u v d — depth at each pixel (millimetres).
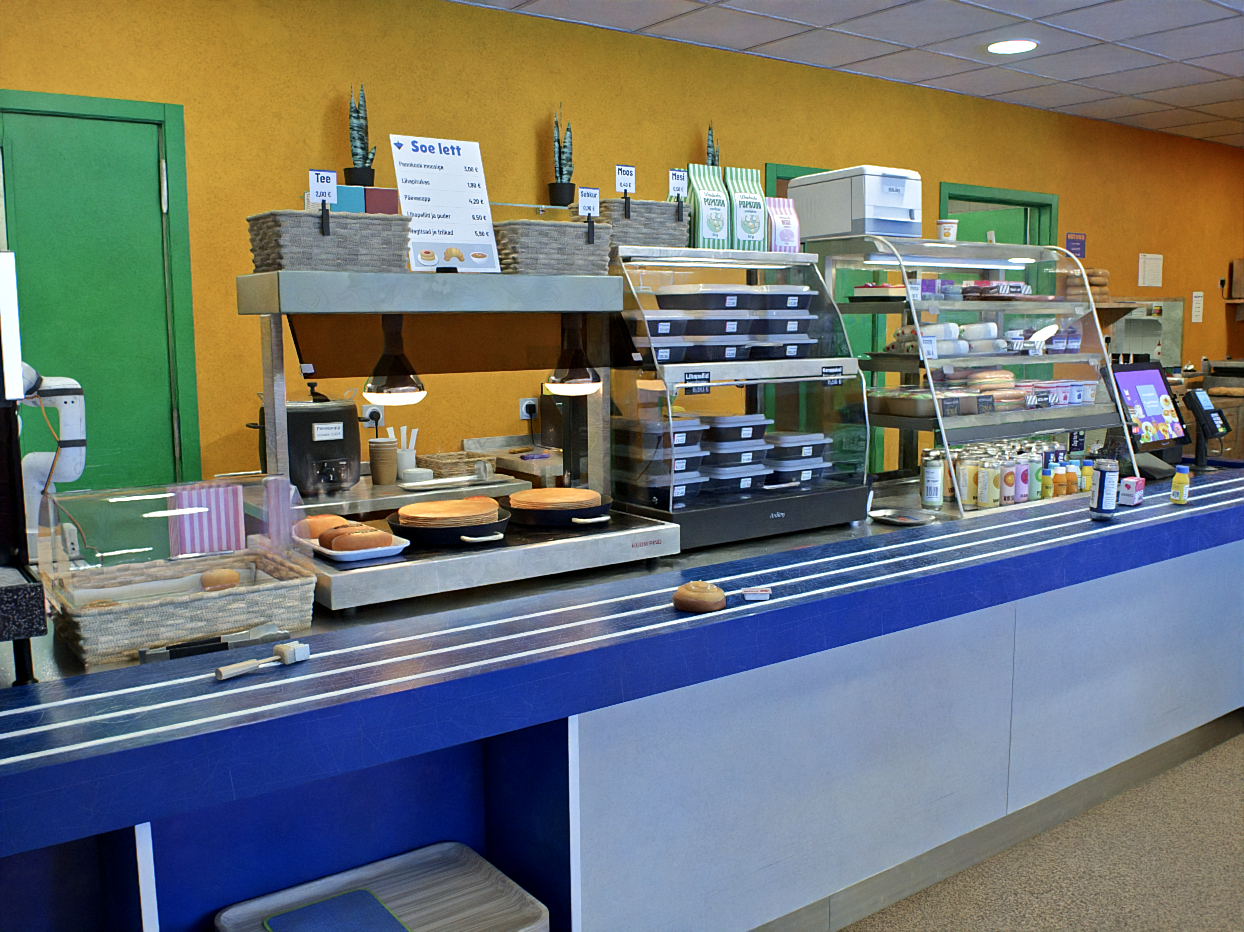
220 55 3725
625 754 2158
